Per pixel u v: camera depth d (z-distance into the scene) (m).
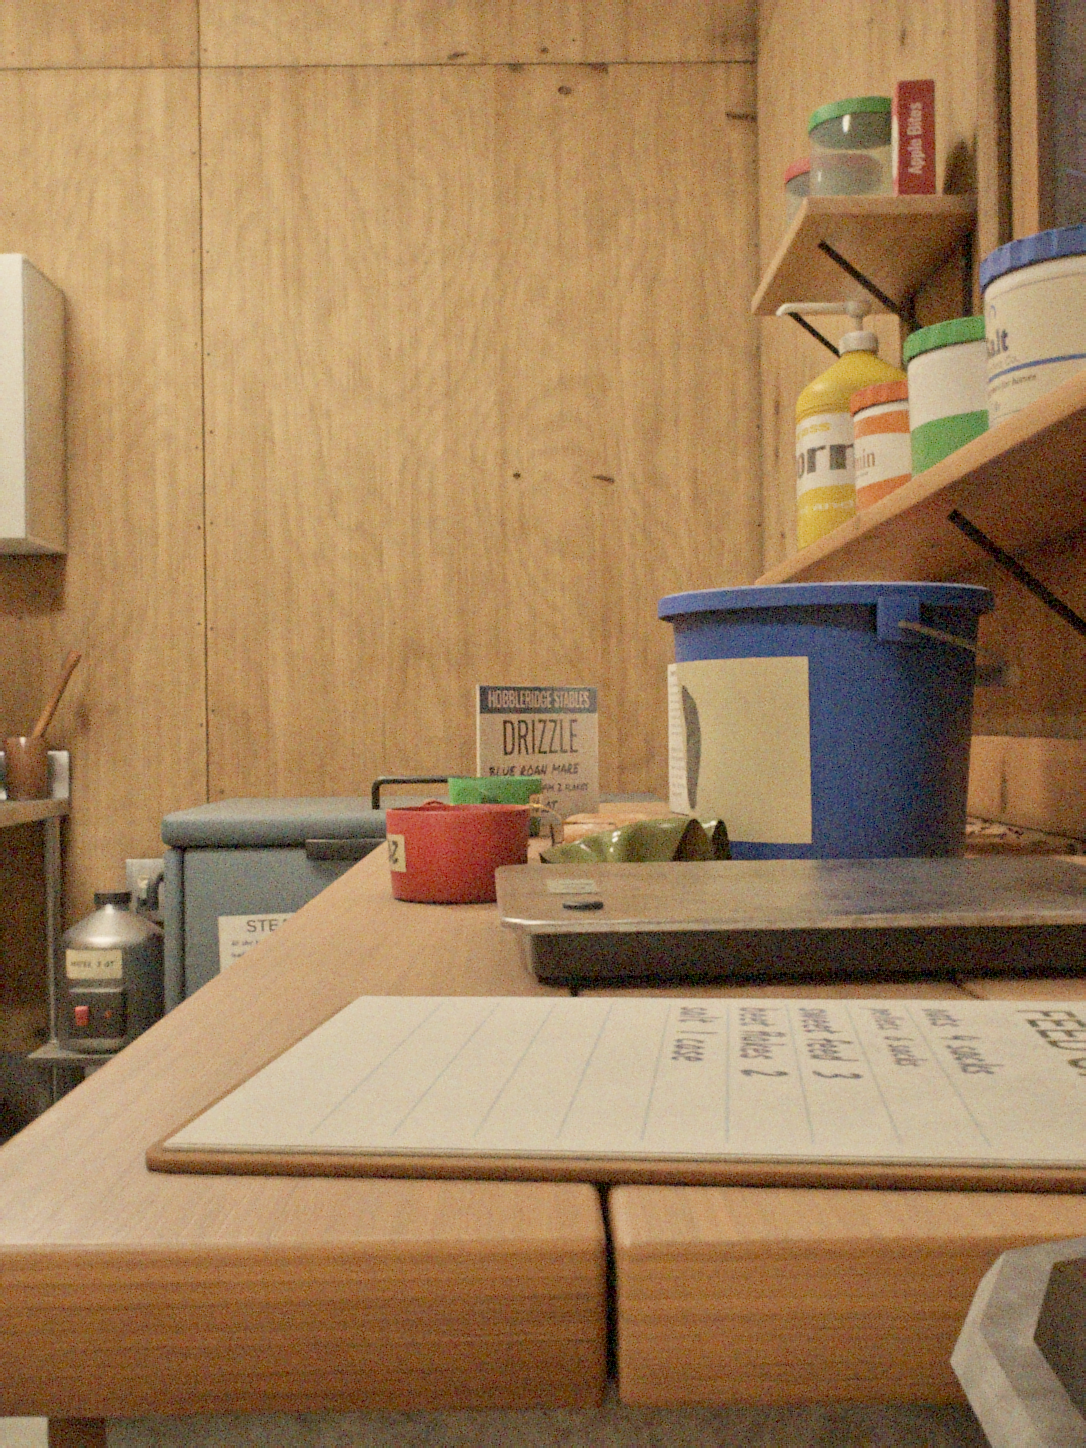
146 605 3.447
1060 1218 0.351
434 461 3.451
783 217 3.122
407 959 0.747
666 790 3.452
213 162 3.451
